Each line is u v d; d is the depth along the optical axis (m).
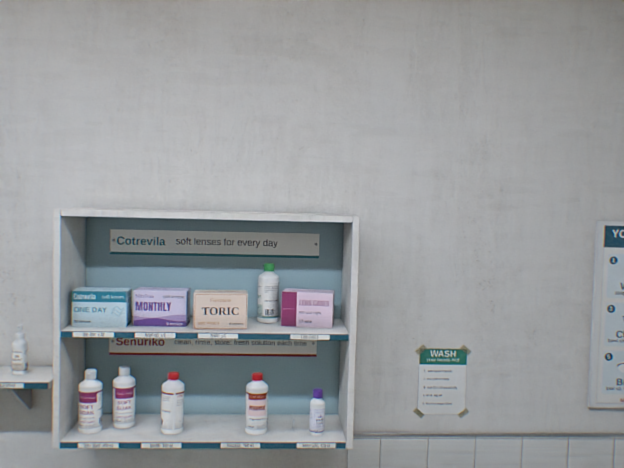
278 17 1.926
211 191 1.941
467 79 1.972
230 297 1.763
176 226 1.928
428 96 1.967
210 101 1.927
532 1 1.972
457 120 1.977
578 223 2.019
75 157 1.910
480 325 2.016
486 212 1.998
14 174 1.902
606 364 2.035
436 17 1.956
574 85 1.994
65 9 1.886
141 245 1.924
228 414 1.962
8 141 1.896
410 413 2.017
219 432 1.812
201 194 1.939
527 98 1.987
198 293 1.752
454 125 1.977
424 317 2.003
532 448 2.039
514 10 1.970
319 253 1.960
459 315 2.010
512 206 2.002
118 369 1.940
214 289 1.945
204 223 1.933
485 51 1.971
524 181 2.001
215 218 1.710
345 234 1.901
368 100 1.956
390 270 1.989
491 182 1.994
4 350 1.927
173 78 1.916
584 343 2.041
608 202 2.021
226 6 1.915
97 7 1.891
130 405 1.823
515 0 1.969
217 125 1.932
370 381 2.003
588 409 2.053
